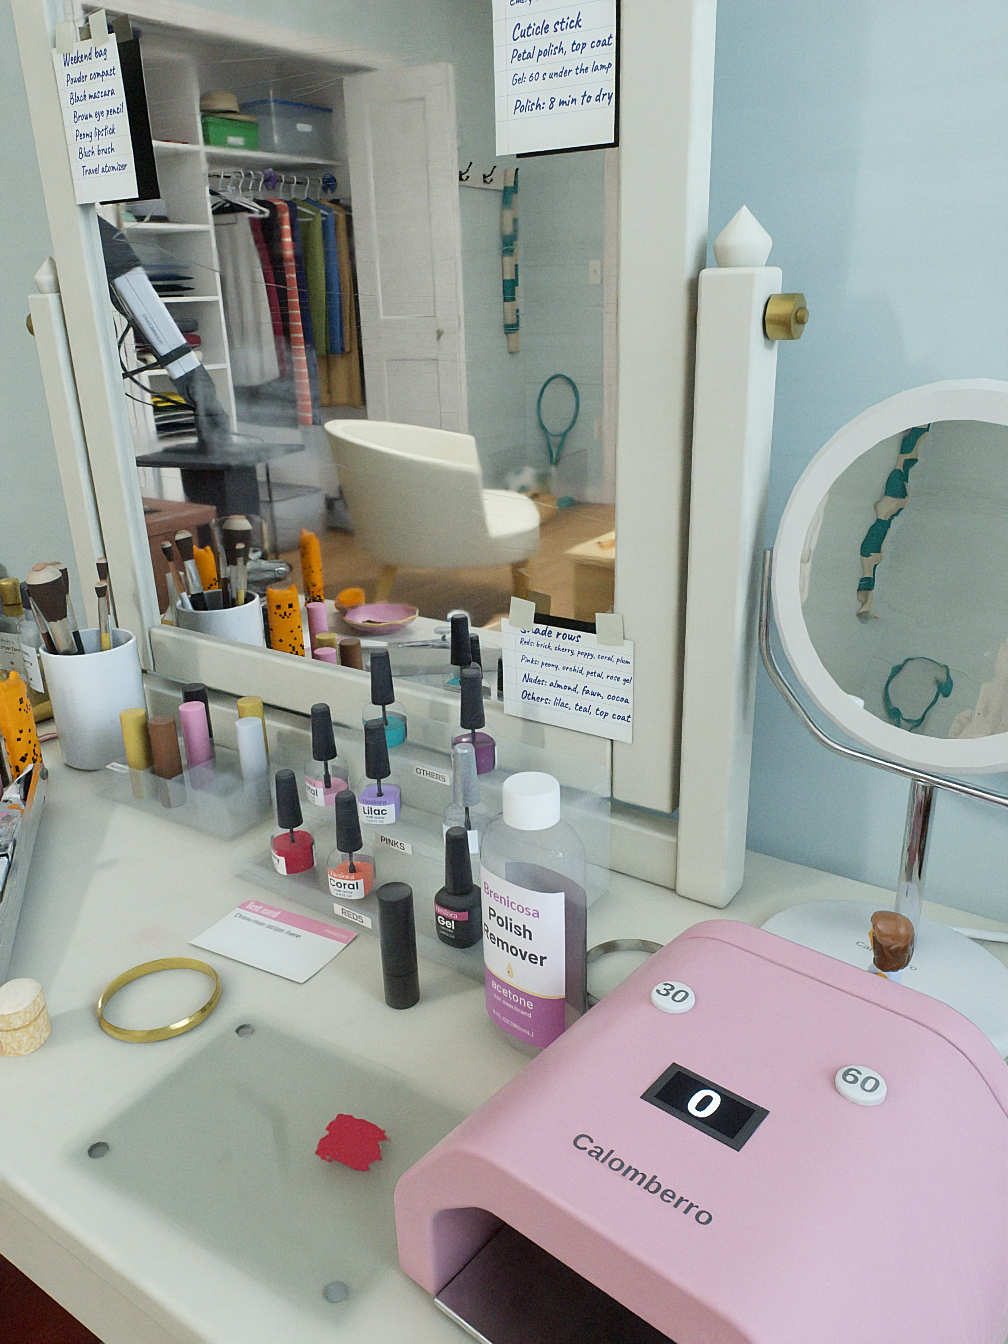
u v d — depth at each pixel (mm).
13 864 680
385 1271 422
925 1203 346
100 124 756
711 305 537
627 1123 362
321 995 589
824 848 709
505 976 526
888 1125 361
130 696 873
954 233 549
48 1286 532
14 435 1112
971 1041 405
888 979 434
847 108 559
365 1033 558
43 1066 541
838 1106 367
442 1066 532
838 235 581
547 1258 416
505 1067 530
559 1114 367
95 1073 535
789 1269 309
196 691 841
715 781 627
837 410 612
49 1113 509
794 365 618
